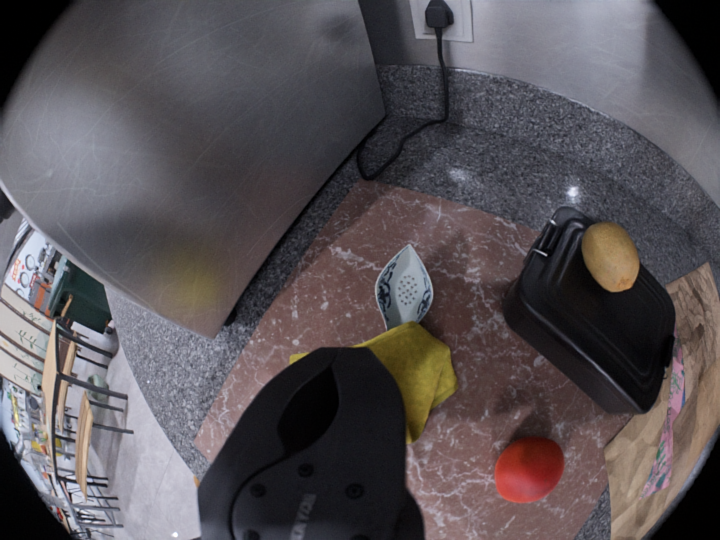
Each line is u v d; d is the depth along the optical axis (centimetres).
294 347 22.7
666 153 12.1
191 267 17.4
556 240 14.7
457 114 33.3
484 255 23.0
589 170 25.2
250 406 8.1
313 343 22.5
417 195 28.6
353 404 8.3
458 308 21.2
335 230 28.6
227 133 15.9
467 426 16.1
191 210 15.9
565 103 20.6
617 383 9.2
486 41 20.8
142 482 80.3
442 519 12.2
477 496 12.6
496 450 14.4
